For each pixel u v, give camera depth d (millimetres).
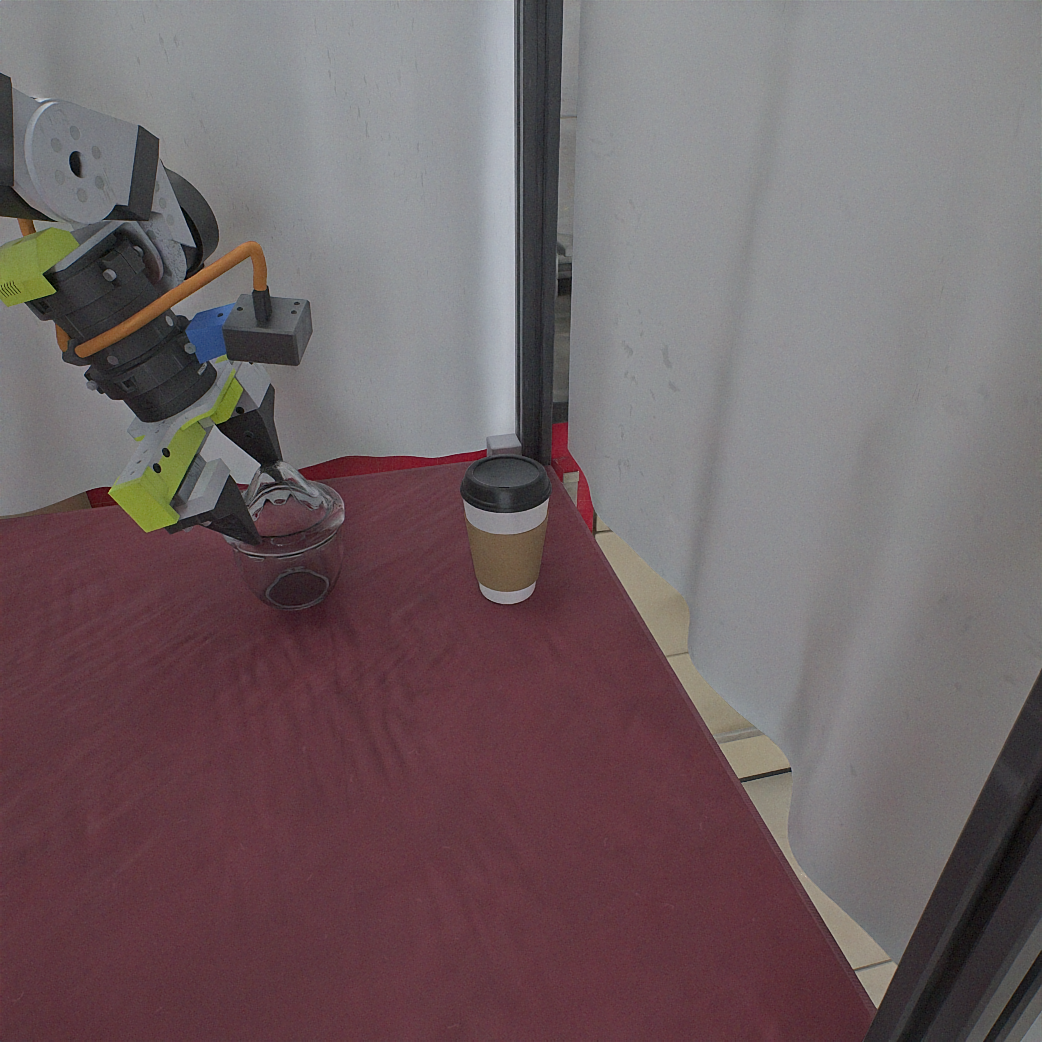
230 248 653
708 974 384
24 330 663
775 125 379
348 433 795
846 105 340
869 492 371
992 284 262
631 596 1076
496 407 806
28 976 386
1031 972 262
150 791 471
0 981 384
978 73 285
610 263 604
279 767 484
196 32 575
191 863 432
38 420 697
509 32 632
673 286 538
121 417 704
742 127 439
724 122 455
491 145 667
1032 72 246
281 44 606
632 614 602
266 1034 363
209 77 591
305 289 704
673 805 461
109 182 421
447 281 715
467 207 683
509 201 703
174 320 481
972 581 296
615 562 1035
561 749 495
